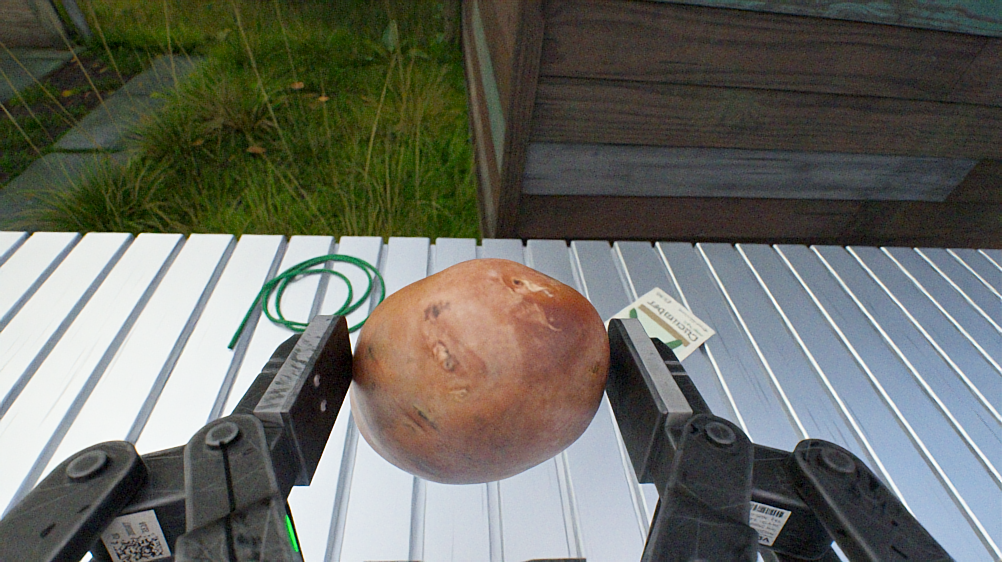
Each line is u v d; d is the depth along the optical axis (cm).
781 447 37.3
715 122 92.6
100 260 45.0
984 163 109.7
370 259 48.7
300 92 248.0
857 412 40.4
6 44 255.9
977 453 38.7
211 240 48.5
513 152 91.4
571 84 83.5
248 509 5.6
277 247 48.7
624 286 49.5
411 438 10.3
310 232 159.3
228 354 38.8
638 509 33.9
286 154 197.0
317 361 9.3
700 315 47.3
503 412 9.0
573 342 9.2
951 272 56.9
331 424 10.3
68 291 41.9
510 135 88.4
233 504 6.1
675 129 92.7
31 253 44.8
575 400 9.5
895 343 47.0
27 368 36.0
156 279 44.3
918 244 131.9
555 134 90.5
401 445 10.7
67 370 36.2
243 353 40.3
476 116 174.8
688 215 112.3
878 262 56.8
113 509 6.3
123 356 37.6
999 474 37.1
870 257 57.4
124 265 44.8
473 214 169.9
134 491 6.7
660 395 8.7
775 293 50.8
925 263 57.7
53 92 224.7
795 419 39.5
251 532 5.3
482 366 8.8
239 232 133.4
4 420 32.8
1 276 42.3
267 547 5.2
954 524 33.8
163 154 190.0
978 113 97.8
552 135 90.6
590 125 90.0
